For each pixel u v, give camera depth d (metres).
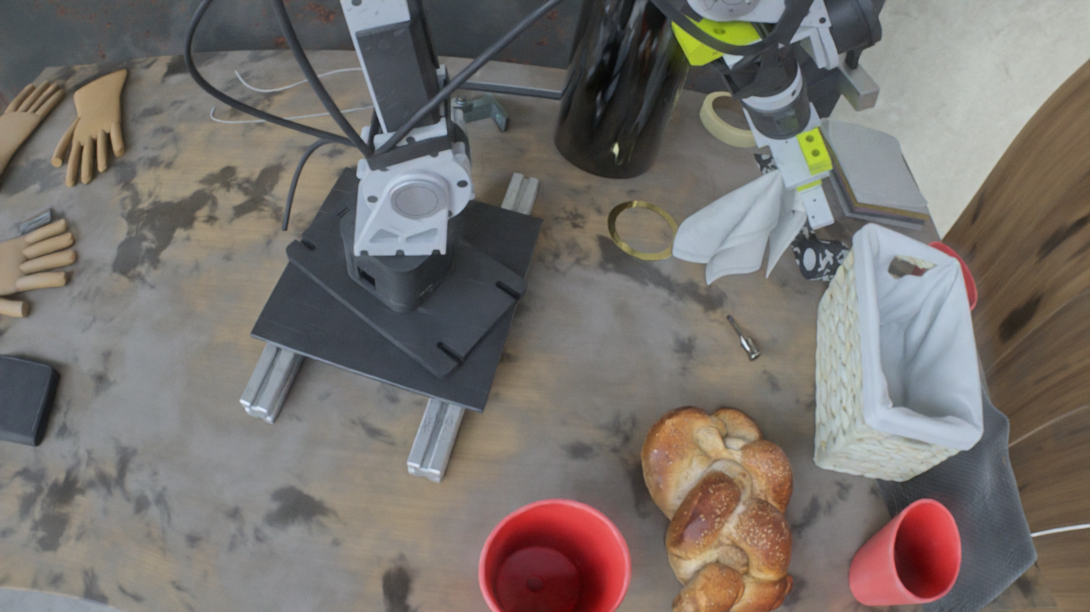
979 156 1.234
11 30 0.891
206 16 0.948
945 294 0.576
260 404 0.505
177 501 0.464
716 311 0.670
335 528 0.484
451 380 0.542
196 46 1.004
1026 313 0.828
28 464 0.437
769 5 0.341
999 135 1.161
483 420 0.563
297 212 0.668
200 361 0.548
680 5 0.360
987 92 1.063
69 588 0.385
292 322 0.550
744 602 0.446
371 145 0.428
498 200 0.717
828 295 0.667
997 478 0.580
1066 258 0.738
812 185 0.479
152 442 0.490
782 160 0.481
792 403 0.616
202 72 0.797
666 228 0.729
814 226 0.473
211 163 0.694
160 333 0.556
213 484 0.483
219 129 0.730
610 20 0.587
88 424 0.480
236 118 0.745
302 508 0.489
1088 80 0.707
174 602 0.407
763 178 0.608
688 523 0.468
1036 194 0.809
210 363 0.549
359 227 0.514
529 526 0.456
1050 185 0.775
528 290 0.652
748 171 0.816
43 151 0.673
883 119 1.199
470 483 0.527
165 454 0.487
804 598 0.491
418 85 0.377
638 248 0.705
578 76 0.670
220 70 0.802
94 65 0.797
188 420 0.512
